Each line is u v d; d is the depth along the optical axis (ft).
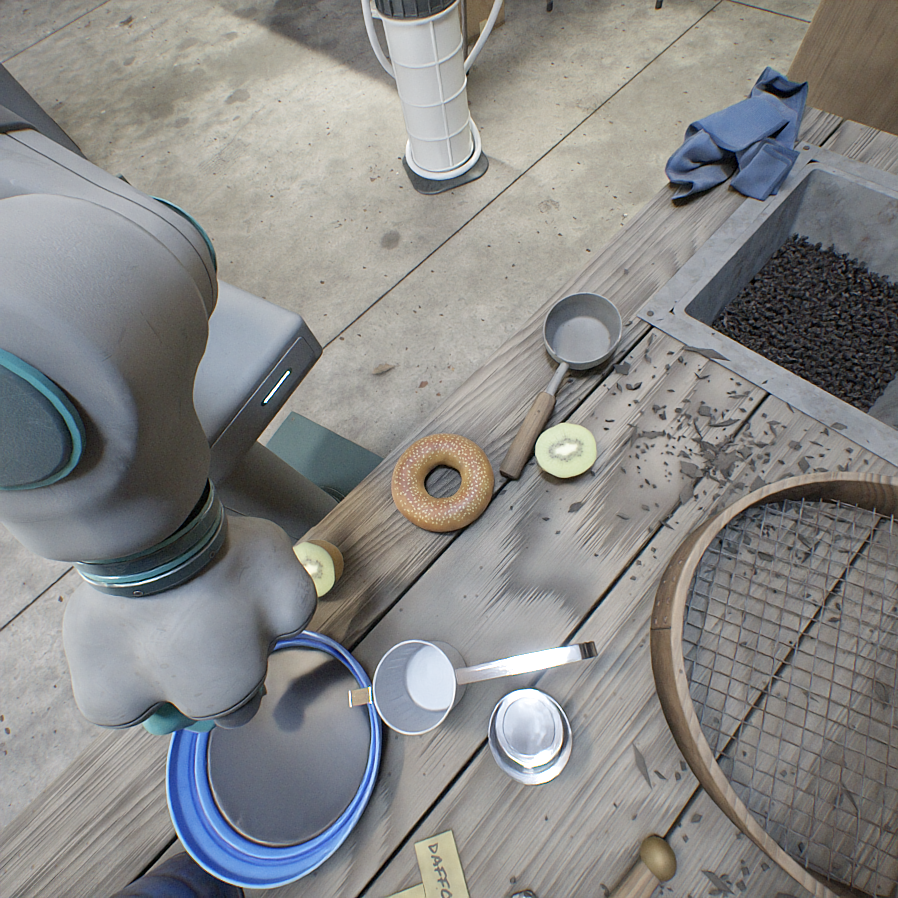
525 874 1.131
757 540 1.367
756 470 1.448
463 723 1.277
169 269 0.539
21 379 0.377
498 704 1.163
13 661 4.390
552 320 1.653
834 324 1.855
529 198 5.963
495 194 6.069
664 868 1.042
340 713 1.311
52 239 0.421
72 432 0.417
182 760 1.268
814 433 1.471
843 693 1.197
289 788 1.252
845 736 1.130
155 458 0.517
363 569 1.479
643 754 1.196
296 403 5.154
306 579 0.829
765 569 1.333
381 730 1.235
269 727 1.314
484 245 5.739
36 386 0.384
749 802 1.134
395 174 6.471
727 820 1.126
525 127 6.524
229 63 8.193
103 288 0.429
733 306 1.968
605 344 1.652
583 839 1.144
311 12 8.547
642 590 1.351
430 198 6.192
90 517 0.495
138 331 0.452
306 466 3.714
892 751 1.139
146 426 0.457
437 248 5.830
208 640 0.661
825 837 1.092
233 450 1.721
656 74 6.627
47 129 1.351
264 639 0.747
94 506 0.486
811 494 1.332
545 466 1.424
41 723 4.134
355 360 5.287
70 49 9.145
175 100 7.932
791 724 1.185
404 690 1.305
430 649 1.357
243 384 1.649
